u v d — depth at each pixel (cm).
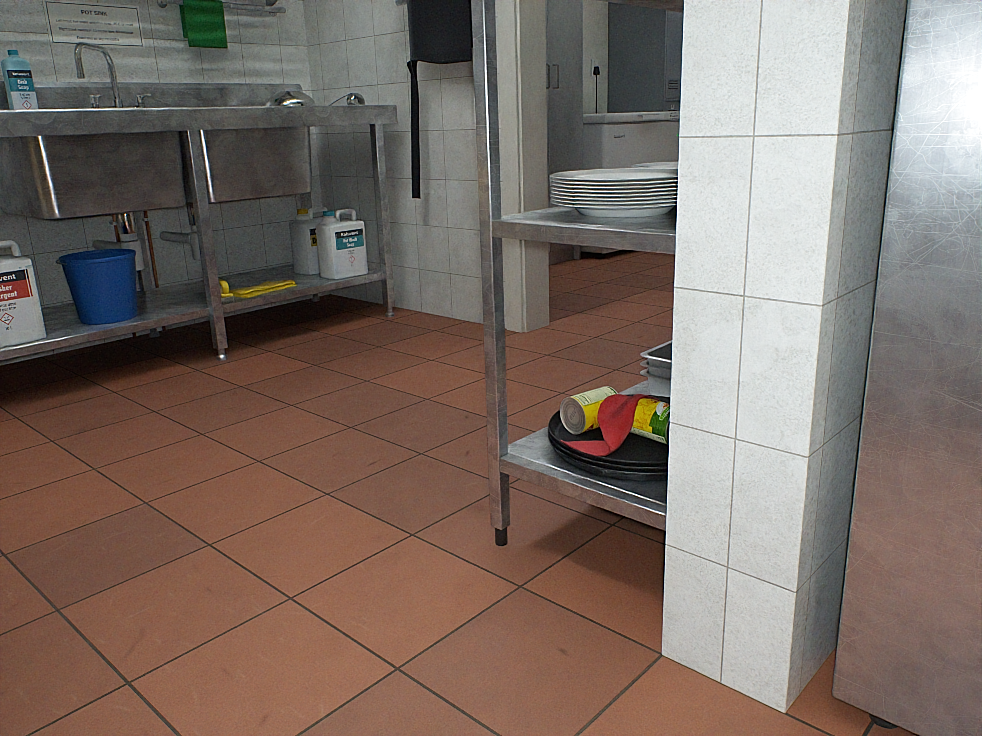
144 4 316.4
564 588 144.8
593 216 139.7
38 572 156.6
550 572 150.1
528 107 297.8
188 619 139.7
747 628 113.8
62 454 214.3
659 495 135.8
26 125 231.9
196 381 272.9
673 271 433.9
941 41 83.3
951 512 93.8
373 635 133.5
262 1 352.8
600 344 299.6
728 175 99.6
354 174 371.4
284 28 363.0
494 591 144.7
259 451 211.6
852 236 99.2
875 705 106.3
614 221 132.4
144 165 265.3
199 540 166.6
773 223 97.1
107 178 257.5
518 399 243.8
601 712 114.3
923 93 85.6
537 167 307.6
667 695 117.2
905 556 98.8
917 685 101.7
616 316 340.7
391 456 205.3
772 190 96.2
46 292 308.2
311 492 186.7
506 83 295.1
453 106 318.1
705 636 119.3
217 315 291.7
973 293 86.8
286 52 365.8
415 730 112.2
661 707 114.9
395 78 337.2
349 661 127.2
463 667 124.8
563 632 132.5
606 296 379.3
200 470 201.0
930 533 96.0
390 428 224.2
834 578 119.3
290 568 154.7
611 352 288.9
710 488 112.4
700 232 104.1
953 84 83.5
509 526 167.7
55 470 204.2
